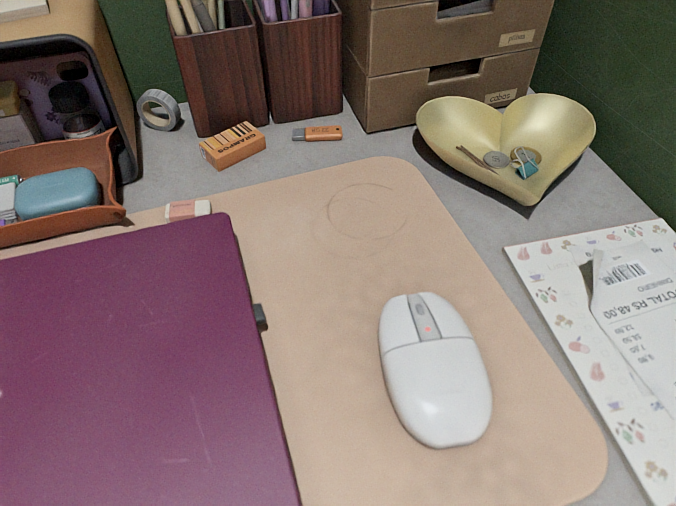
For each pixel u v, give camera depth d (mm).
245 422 280
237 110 487
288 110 503
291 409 315
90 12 402
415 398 294
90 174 422
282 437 275
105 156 465
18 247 406
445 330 321
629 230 403
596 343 338
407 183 448
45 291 334
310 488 285
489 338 345
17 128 444
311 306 365
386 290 373
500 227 415
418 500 280
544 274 376
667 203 410
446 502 279
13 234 391
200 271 344
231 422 280
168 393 290
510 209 428
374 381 326
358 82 482
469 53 462
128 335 314
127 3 458
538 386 322
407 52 443
